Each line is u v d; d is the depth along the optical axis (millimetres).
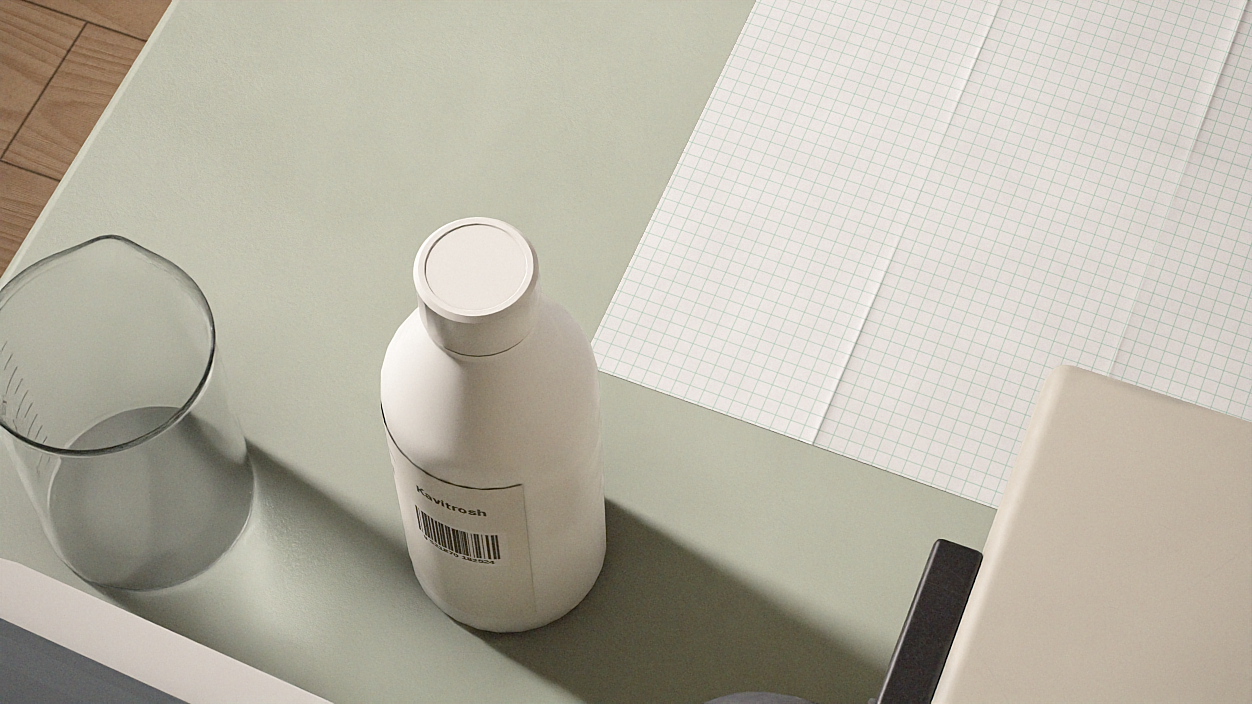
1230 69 942
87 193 923
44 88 2057
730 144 929
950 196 917
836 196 917
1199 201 914
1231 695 646
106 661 695
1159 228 909
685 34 953
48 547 855
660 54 949
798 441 870
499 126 935
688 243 909
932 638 657
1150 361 883
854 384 880
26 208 2002
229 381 885
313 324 895
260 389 883
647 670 831
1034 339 888
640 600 843
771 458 867
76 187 924
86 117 2043
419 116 937
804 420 874
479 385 729
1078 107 935
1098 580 662
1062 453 680
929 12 956
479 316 702
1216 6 956
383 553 852
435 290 706
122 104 942
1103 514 671
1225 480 675
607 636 837
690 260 905
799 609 840
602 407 878
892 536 853
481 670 832
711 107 937
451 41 953
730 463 867
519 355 728
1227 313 892
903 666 653
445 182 923
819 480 863
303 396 882
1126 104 935
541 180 923
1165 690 647
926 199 916
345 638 838
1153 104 935
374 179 924
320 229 914
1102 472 677
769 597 843
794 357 886
